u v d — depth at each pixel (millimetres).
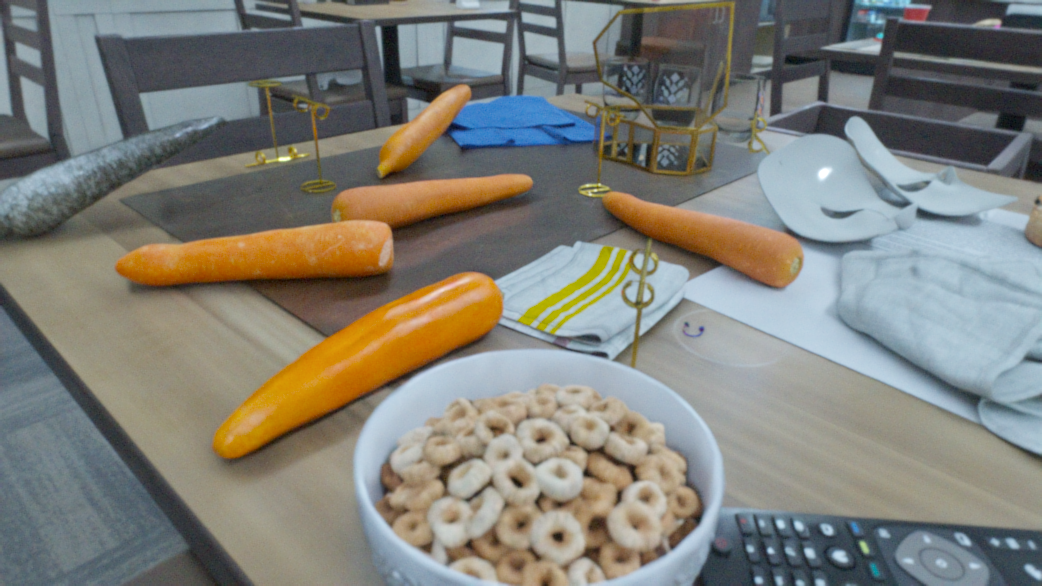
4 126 1979
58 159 1933
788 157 670
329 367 345
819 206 641
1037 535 270
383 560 206
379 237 486
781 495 316
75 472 1379
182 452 330
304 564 273
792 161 672
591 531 210
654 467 226
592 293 478
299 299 471
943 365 390
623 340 421
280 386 331
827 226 624
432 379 276
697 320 465
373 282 498
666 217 570
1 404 1570
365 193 560
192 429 346
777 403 381
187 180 703
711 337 445
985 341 407
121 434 343
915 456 344
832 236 604
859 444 351
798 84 5922
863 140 763
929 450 348
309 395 336
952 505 313
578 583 195
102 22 2700
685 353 426
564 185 718
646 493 220
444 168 761
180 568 608
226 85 3140
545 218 628
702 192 711
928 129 1206
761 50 6120
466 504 211
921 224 647
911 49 1562
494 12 2705
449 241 572
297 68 1061
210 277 480
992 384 363
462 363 283
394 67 2850
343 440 342
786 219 603
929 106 3694
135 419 352
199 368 395
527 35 4442
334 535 287
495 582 197
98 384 378
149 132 595
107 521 1266
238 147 1016
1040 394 388
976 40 1469
